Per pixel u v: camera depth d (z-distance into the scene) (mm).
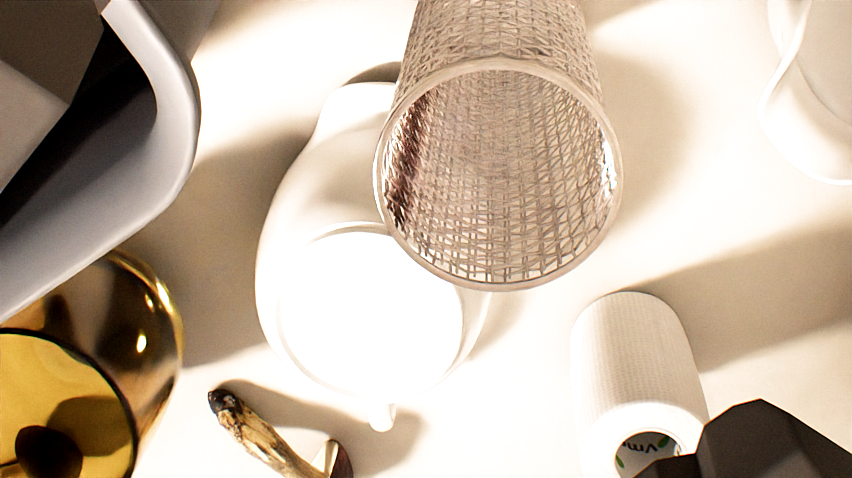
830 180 356
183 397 486
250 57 443
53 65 51
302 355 391
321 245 377
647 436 415
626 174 438
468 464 479
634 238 444
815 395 453
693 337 452
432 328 382
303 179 408
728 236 440
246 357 477
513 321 459
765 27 417
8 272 326
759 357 452
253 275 467
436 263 375
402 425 477
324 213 383
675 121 430
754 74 422
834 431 457
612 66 428
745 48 420
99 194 322
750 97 425
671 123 431
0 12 51
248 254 465
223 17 440
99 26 55
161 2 360
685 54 423
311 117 446
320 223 381
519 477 478
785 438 75
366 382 391
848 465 76
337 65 439
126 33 302
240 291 469
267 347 475
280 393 480
